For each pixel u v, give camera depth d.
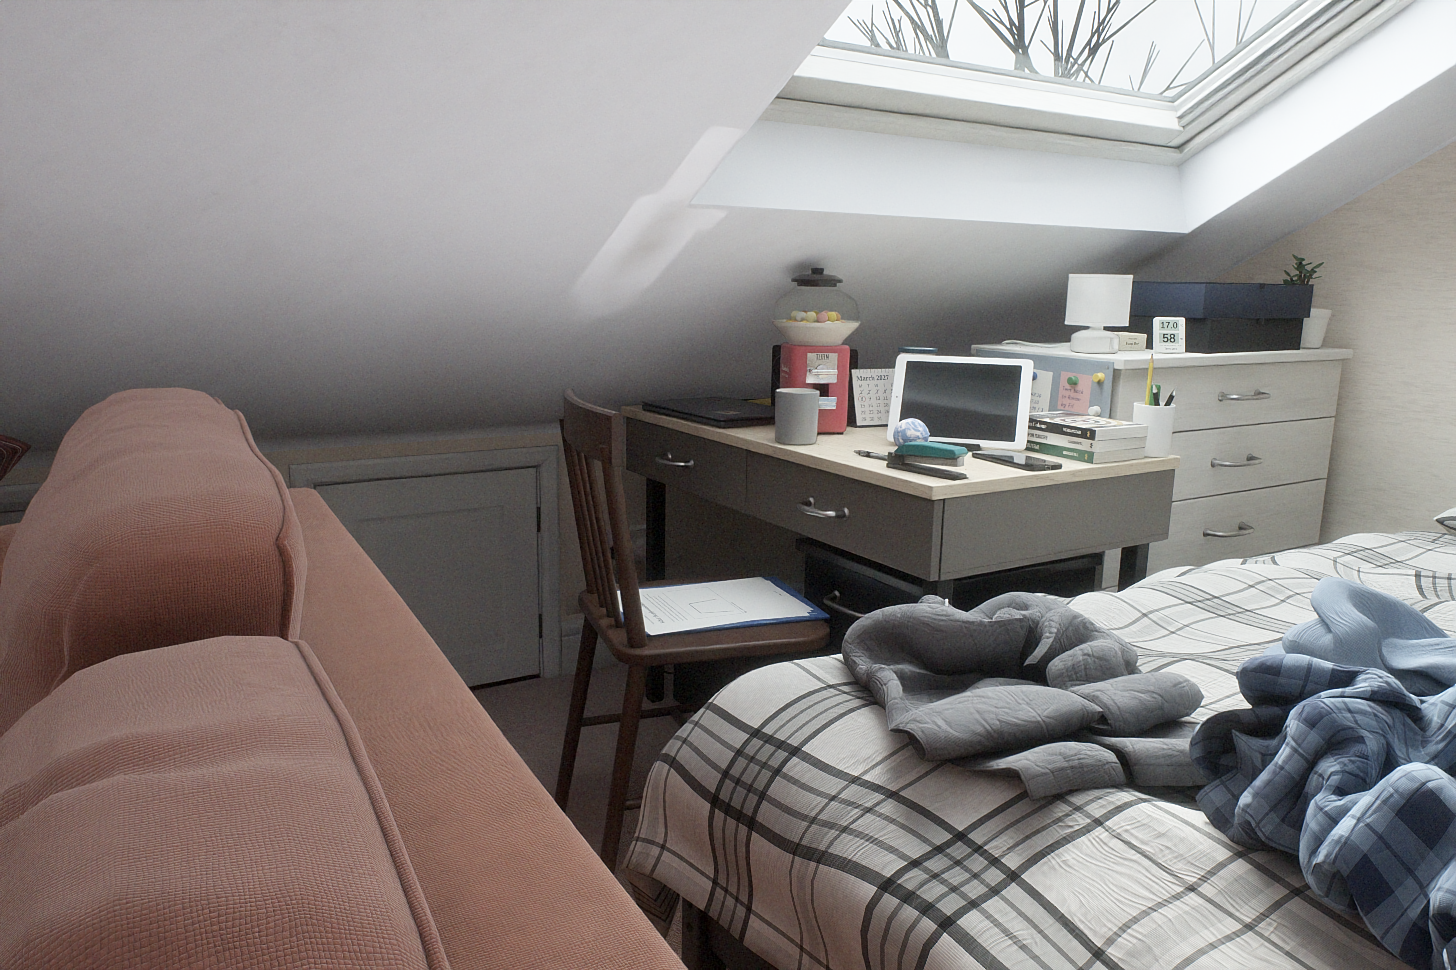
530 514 2.574
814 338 1.972
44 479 2.021
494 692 2.567
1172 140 2.300
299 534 0.612
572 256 1.772
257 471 0.652
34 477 2.012
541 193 1.563
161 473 0.623
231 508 0.587
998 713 0.915
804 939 0.939
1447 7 1.902
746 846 1.004
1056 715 0.917
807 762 0.995
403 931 0.291
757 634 1.686
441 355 2.021
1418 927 0.605
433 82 1.269
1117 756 0.902
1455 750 0.711
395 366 2.017
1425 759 0.722
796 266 2.032
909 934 0.782
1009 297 2.496
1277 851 0.762
